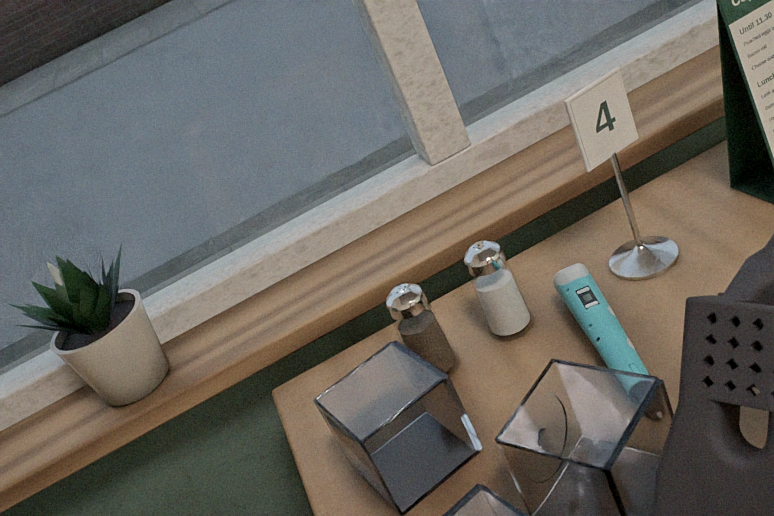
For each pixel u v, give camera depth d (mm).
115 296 825
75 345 817
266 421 927
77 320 792
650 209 815
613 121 692
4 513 877
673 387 618
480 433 658
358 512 641
